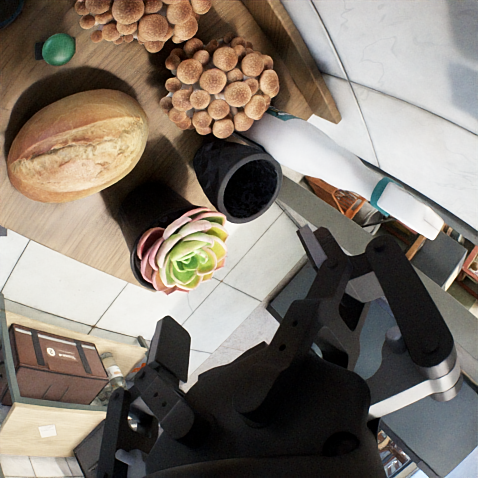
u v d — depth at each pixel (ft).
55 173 0.799
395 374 0.247
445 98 0.779
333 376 0.269
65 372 4.042
